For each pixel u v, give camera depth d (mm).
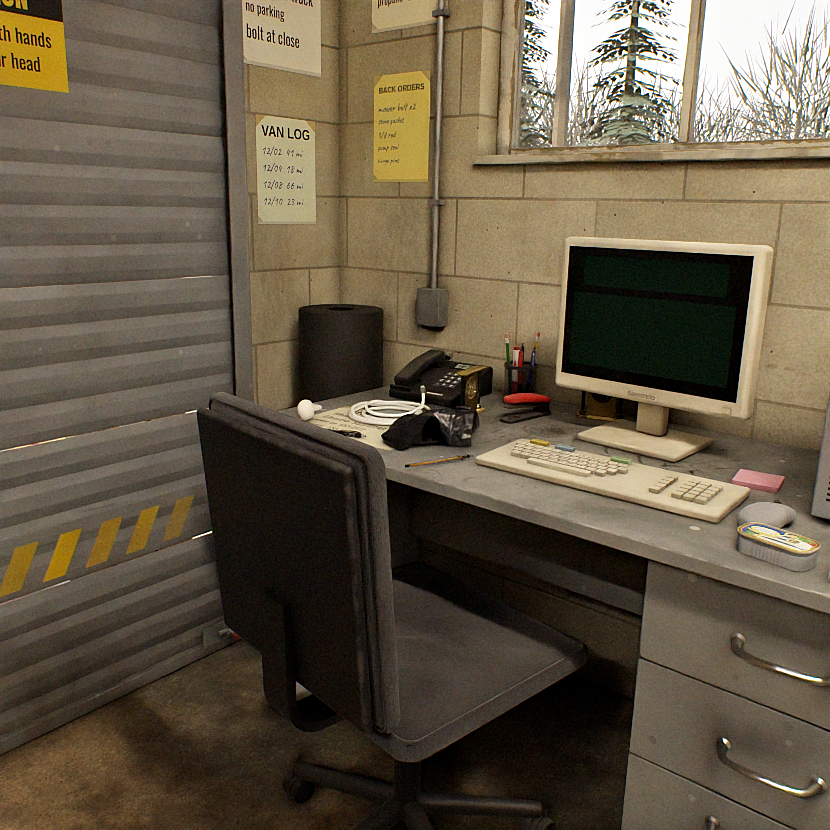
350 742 1828
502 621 1457
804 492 1374
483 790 1686
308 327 2150
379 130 2214
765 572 1062
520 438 1662
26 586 1759
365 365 2171
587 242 1625
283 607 1171
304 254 2296
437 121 2059
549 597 2123
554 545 1884
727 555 1113
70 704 1878
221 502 1274
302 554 1114
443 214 2125
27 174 1626
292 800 1645
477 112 2002
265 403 2281
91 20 1678
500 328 2072
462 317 2145
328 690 1152
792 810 1101
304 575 1124
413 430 1563
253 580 1253
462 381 1788
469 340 2143
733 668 1120
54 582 1813
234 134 1943
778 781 1106
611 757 1796
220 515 1289
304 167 2238
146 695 1985
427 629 1433
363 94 2230
